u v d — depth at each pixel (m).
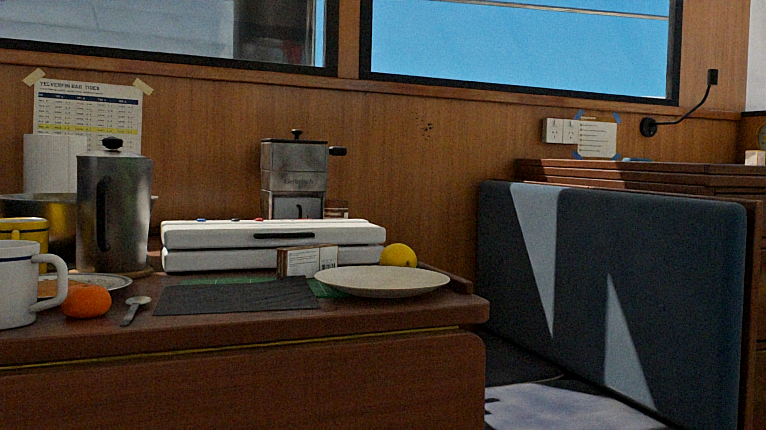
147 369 0.783
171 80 1.707
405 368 0.928
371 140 1.951
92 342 0.784
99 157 1.086
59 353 0.770
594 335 1.571
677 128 2.471
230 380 0.825
